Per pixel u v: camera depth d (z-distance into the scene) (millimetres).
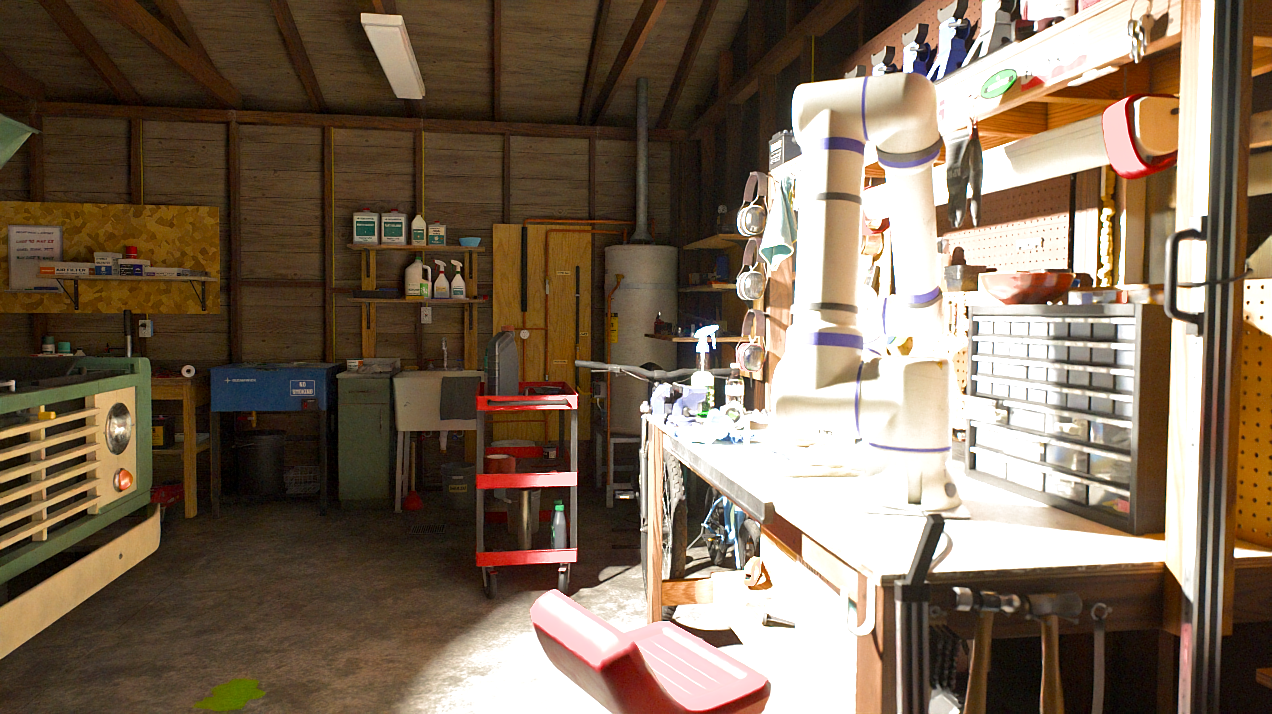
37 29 4836
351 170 5665
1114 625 1253
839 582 1430
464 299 5504
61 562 2550
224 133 5523
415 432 5805
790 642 2426
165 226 5393
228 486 5616
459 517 5028
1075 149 1578
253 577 3874
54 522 2381
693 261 5955
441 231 5563
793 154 2948
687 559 4205
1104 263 1877
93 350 5444
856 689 1276
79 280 5322
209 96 5601
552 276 5812
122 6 3761
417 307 5687
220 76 5096
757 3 4461
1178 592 1233
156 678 2808
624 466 5922
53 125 5352
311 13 4792
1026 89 1587
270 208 5589
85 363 2934
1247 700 1599
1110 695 1932
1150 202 1859
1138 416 1392
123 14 3771
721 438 2339
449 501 5231
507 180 5753
